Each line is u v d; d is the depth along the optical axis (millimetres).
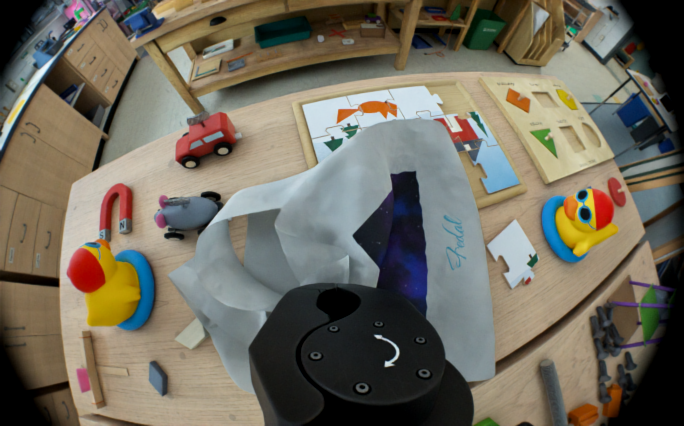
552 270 195
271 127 270
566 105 275
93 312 140
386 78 296
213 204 206
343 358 52
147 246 223
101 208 231
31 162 704
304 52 1297
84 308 194
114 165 270
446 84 285
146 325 192
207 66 1299
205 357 183
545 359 161
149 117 1522
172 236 205
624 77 1935
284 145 260
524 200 226
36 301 598
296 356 55
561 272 193
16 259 543
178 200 175
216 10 787
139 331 189
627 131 1405
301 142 254
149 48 840
